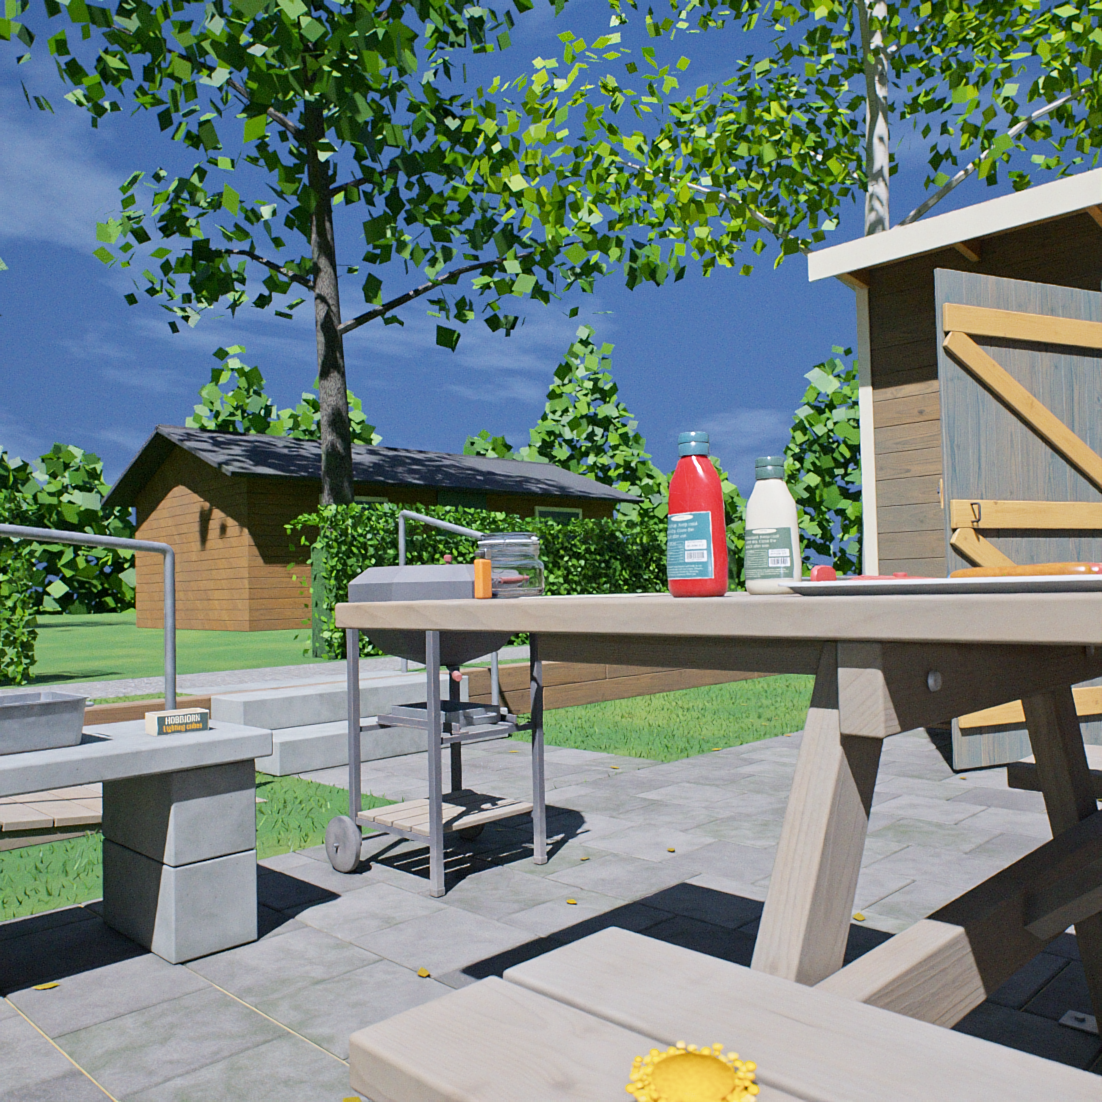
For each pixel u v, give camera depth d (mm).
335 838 2599
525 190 6990
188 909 1990
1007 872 1146
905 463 4935
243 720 4200
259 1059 1561
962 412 3795
